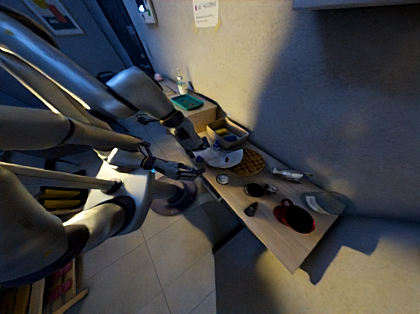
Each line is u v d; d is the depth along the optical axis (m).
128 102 0.184
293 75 0.292
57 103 0.279
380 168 0.277
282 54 0.283
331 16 0.198
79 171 1.374
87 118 0.340
